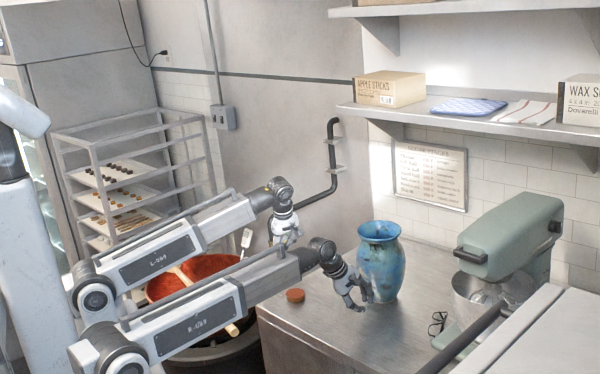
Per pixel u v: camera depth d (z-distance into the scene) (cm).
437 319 163.1
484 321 91.9
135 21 312.8
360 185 229.6
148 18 312.3
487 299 155.6
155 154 337.9
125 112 319.2
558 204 146.2
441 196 200.6
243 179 293.2
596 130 131.8
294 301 182.6
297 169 256.9
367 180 225.7
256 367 237.1
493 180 183.2
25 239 108.5
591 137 129.4
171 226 144.7
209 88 289.8
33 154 349.5
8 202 105.2
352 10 169.1
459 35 175.4
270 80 250.5
